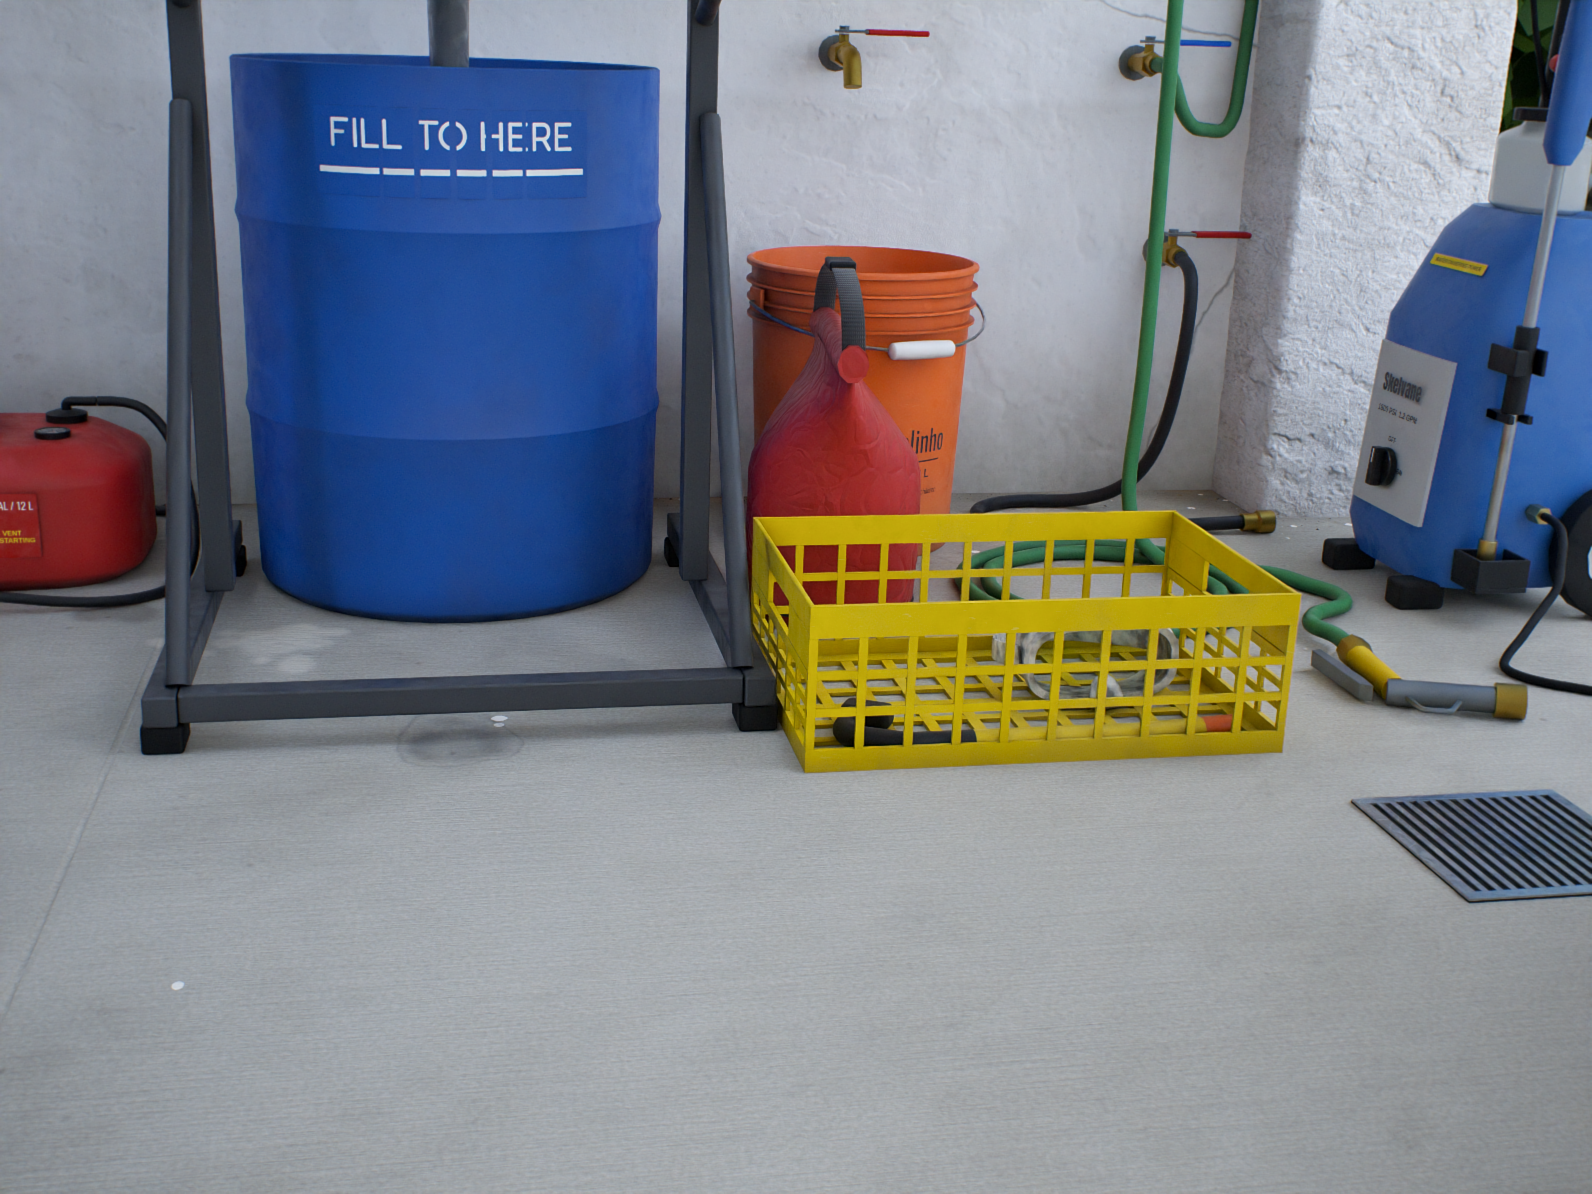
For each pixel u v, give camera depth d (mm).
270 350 2018
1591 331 2128
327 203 1914
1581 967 1368
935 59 2514
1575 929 1427
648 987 1293
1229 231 2620
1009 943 1374
